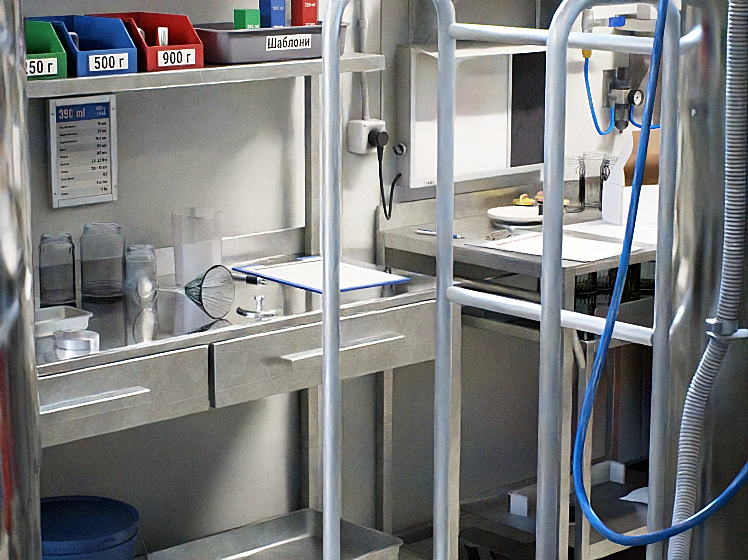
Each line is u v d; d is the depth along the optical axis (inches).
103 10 152.35
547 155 89.62
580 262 161.52
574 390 199.67
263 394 143.91
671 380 88.30
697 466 83.32
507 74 182.55
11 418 32.89
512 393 193.03
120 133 155.26
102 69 141.47
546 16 186.52
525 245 168.30
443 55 106.07
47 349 133.56
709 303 81.18
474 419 189.70
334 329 103.16
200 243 161.52
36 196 150.64
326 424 104.24
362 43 170.94
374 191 175.68
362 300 149.93
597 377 78.15
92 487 158.66
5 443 32.39
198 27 156.64
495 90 181.74
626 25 194.03
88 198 152.92
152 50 144.43
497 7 183.18
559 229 90.24
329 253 102.29
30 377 35.18
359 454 179.43
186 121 159.67
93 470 158.47
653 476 98.84
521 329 172.91
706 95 80.67
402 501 184.38
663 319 97.07
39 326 136.59
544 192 90.10
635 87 198.17
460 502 184.59
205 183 162.03
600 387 202.55
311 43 155.90
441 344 109.36
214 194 162.87
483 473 191.82
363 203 174.96
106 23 145.70
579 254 164.20
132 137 156.13
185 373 138.44
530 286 192.47
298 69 153.78
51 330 137.40
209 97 160.95
